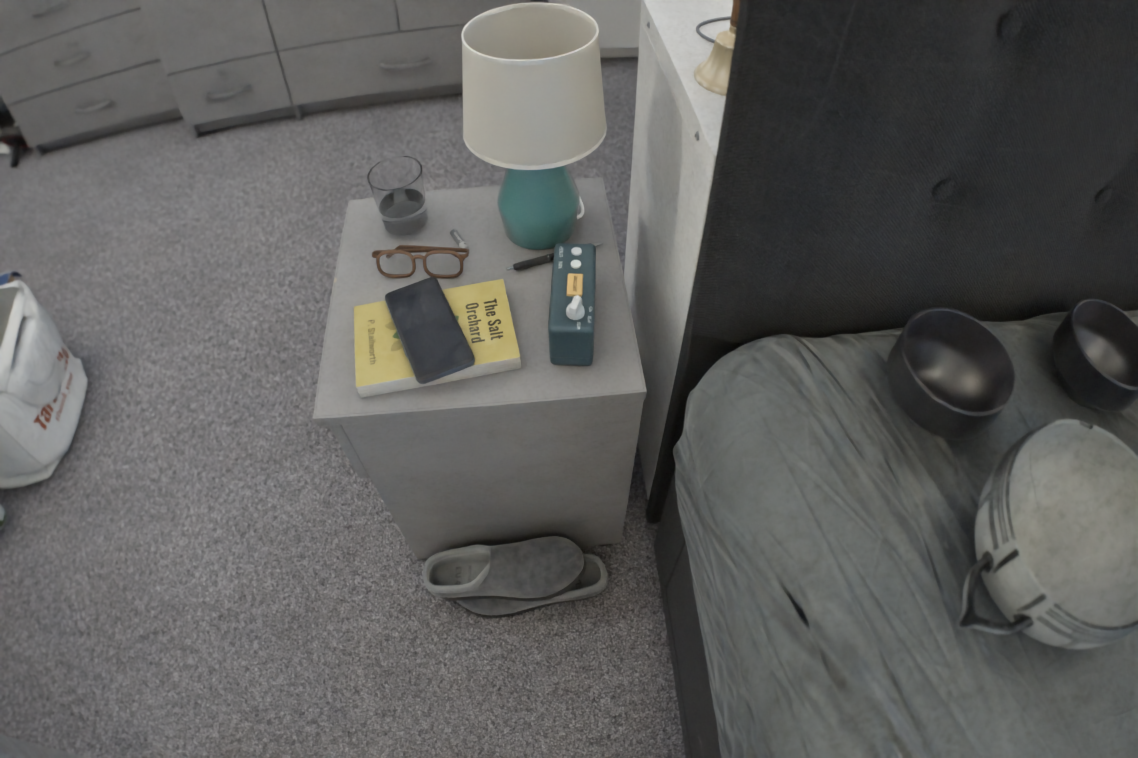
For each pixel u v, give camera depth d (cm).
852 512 53.5
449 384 80.0
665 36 77.9
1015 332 65.0
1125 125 47.8
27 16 161.0
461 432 83.4
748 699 50.8
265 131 202.0
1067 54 42.2
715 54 68.2
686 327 77.7
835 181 53.6
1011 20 41.3
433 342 79.5
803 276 63.1
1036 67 43.8
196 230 173.7
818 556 51.4
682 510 74.1
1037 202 56.0
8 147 212.2
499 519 105.6
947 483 54.5
